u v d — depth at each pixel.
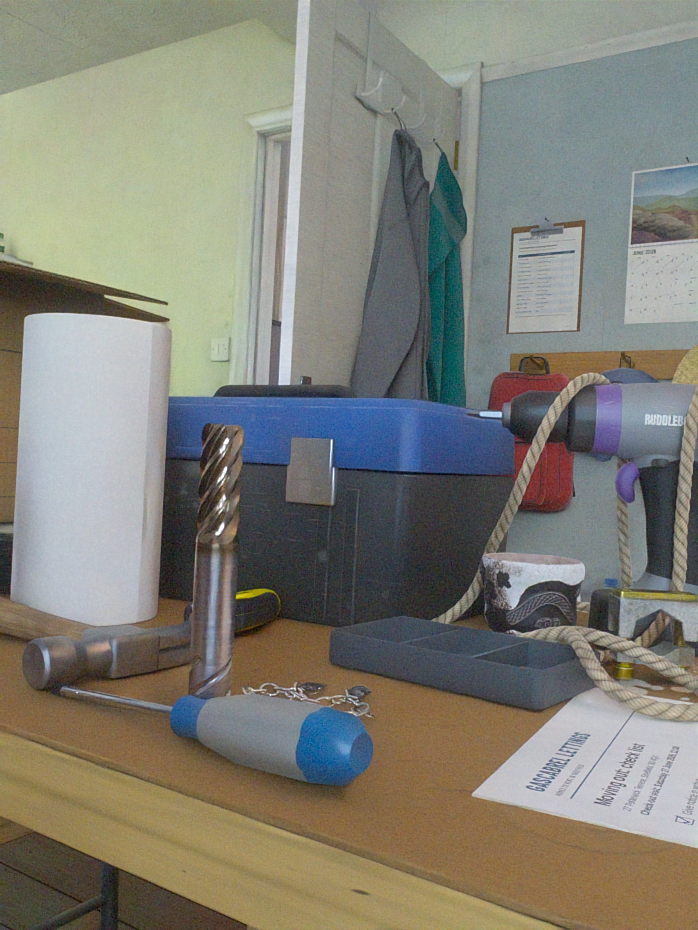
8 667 0.517
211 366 3.336
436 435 0.680
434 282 2.524
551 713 0.480
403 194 2.318
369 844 0.305
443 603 0.713
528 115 2.649
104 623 0.644
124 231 3.623
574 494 2.523
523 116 2.658
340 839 0.308
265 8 2.726
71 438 0.636
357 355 2.296
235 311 3.250
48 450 0.639
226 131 3.324
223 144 3.331
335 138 2.227
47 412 0.640
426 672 0.520
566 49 2.571
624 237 2.479
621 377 2.357
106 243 3.682
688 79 2.393
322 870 0.312
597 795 0.359
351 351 2.339
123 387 0.646
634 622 0.555
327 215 2.213
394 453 0.657
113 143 3.674
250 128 3.239
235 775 0.363
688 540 0.657
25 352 0.659
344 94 2.252
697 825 0.334
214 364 3.328
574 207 2.562
